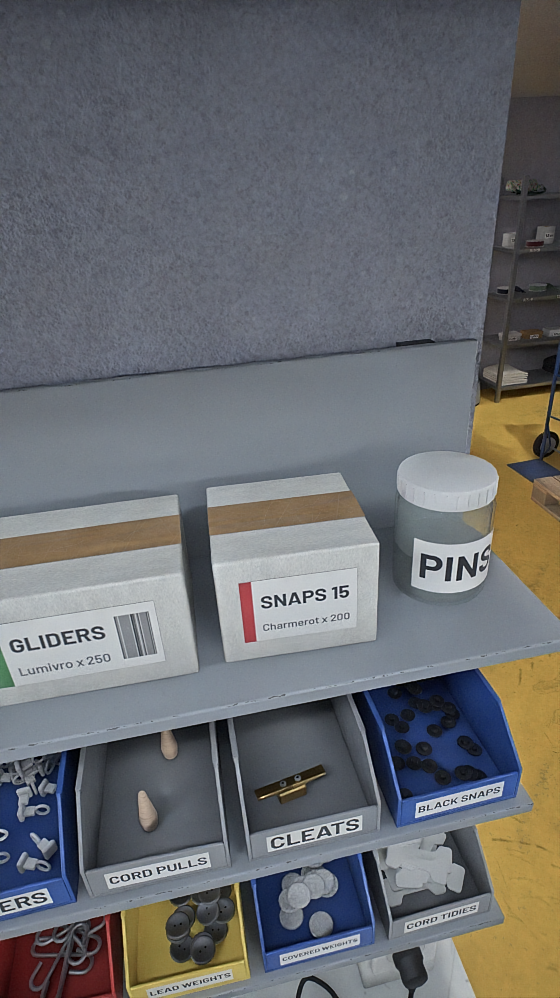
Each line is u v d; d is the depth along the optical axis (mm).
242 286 444
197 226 418
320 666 398
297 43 379
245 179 410
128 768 549
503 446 4399
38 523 423
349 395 482
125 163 392
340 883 627
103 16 354
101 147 385
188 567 453
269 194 418
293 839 467
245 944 545
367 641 415
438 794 478
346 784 522
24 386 446
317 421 487
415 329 488
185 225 416
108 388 440
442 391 498
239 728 583
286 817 498
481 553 428
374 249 450
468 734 562
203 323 451
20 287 414
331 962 568
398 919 567
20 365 438
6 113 366
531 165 4713
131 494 485
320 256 445
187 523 508
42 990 543
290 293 453
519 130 4572
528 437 4521
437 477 418
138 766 550
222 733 583
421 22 388
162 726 369
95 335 439
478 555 426
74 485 471
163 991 540
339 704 563
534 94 4347
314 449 499
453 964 786
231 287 442
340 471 515
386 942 580
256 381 460
